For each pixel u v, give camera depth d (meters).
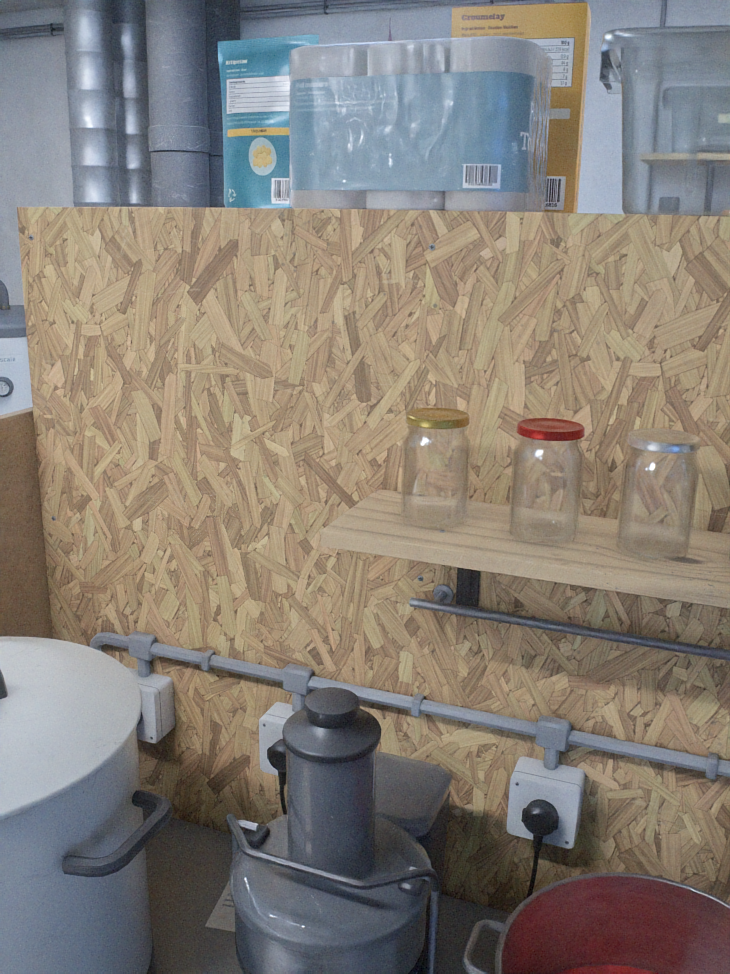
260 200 1.489
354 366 1.085
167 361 1.180
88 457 1.268
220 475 1.195
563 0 2.873
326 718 0.831
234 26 3.111
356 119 1.095
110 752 0.849
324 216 1.051
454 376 1.043
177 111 2.941
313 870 0.831
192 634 1.281
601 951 0.990
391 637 1.162
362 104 1.087
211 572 1.241
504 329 1.007
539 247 0.971
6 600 1.280
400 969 0.861
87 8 2.987
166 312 1.162
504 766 1.150
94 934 0.868
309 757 0.823
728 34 2.728
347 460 1.121
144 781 1.391
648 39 2.813
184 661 1.299
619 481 1.004
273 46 1.432
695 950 0.954
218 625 1.260
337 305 1.073
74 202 3.189
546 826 1.066
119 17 3.191
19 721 0.849
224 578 1.235
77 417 1.258
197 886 1.238
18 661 0.958
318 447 1.131
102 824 0.858
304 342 1.101
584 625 1.062
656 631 1.032
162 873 1.262
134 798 0.905
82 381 1.239
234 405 1.160
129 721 0.899
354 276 1.056
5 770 0.792
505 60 1.024
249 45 1.449
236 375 1.147
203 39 2.945
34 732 0.837
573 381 0.994
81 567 1.325
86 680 0.939
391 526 0.976
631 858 1.117
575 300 0.971
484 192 1.065
